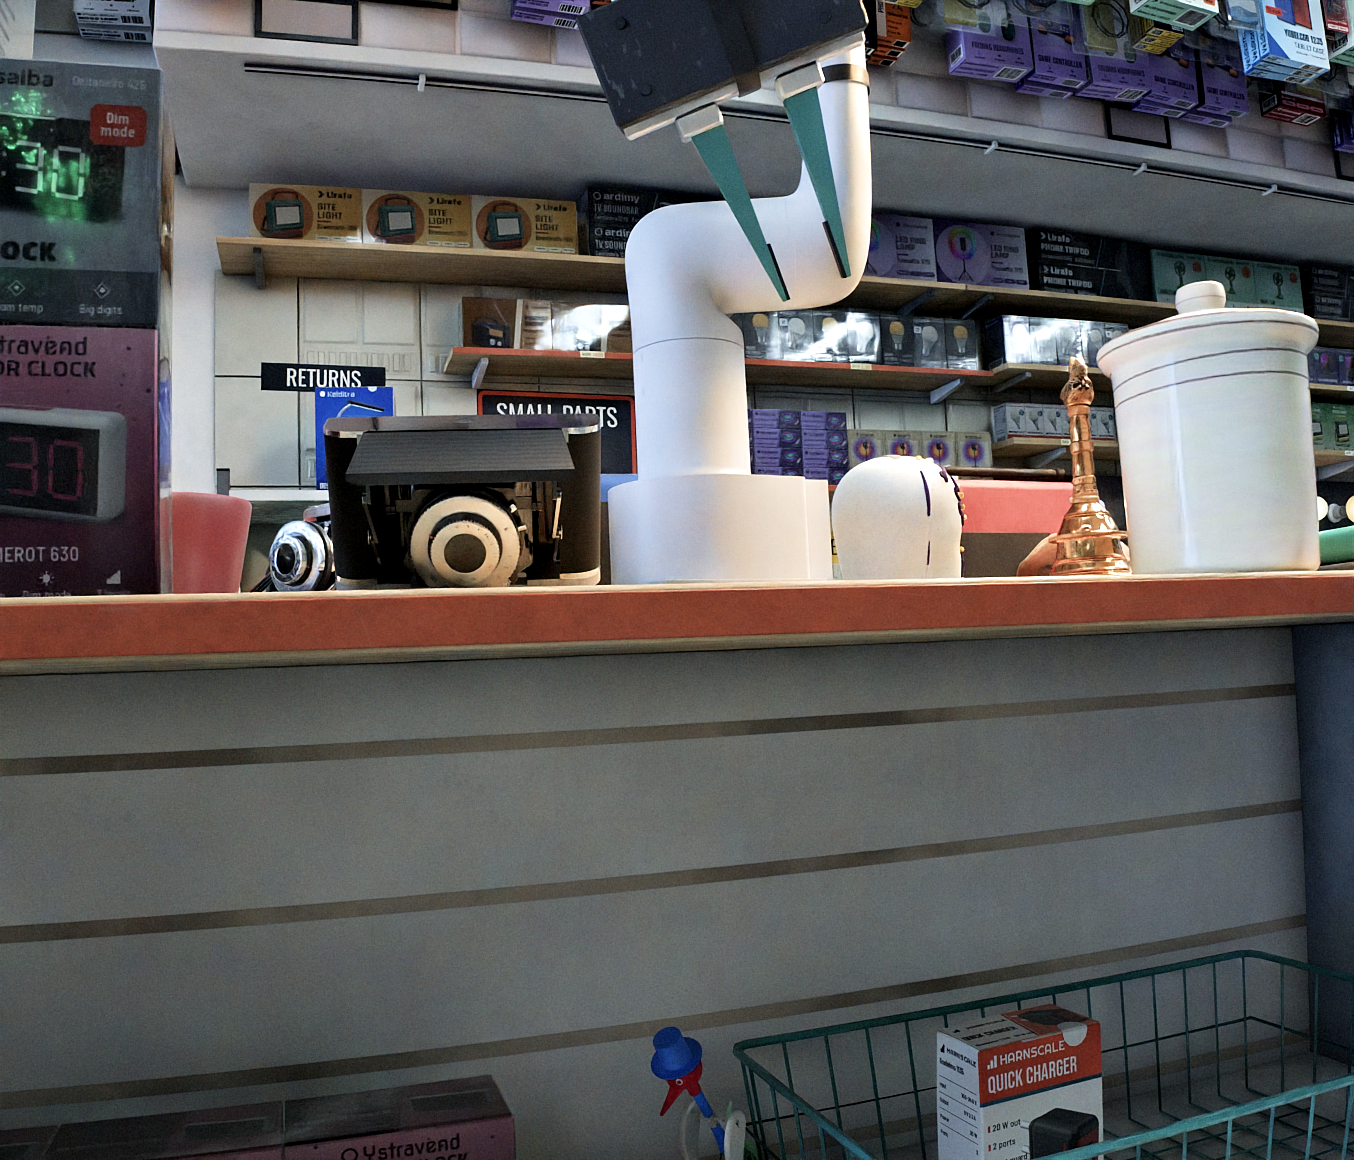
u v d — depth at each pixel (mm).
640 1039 745
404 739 715
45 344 469
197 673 680
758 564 743
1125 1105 838
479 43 2230
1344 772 886
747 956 771
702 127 575
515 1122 717
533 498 519
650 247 775
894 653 821
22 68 472
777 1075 772
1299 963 818
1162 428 633
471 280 2814
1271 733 923
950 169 2772
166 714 673
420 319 2811
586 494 572
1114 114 2696
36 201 471
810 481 777
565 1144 725
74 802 654
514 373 2838
